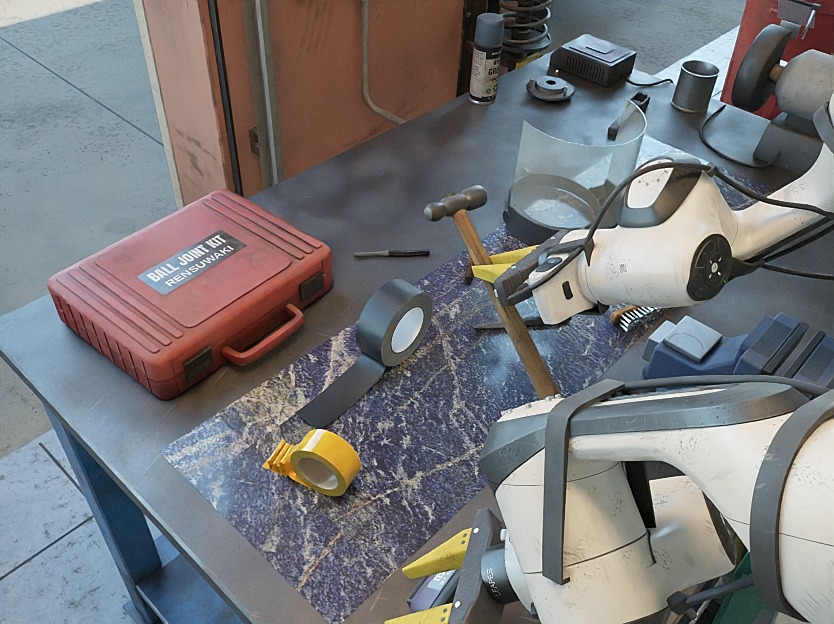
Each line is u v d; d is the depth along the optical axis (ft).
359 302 4.180
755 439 1.248
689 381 1.575
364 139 7.143
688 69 6.055
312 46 6.098
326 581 2.963
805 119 5.300
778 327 3.348
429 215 3.250
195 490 3.244
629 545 1.685
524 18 7.060
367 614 2.875
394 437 3.499
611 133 5.682
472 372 3.824
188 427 3.491
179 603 5.404
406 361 3.860
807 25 5.356
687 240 2.499
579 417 1.615
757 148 5.504
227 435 3.464
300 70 6.129
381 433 3.512
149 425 3.490
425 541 3.111
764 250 2.826
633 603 1.644
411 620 2.307
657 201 2.611
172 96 6.054
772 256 2.876
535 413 1.772
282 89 6.086
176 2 5.342
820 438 1.187
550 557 1.679
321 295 4.208
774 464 1.193
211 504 3.194
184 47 5.562
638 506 1.847
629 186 2.741
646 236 2.610
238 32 5.508
